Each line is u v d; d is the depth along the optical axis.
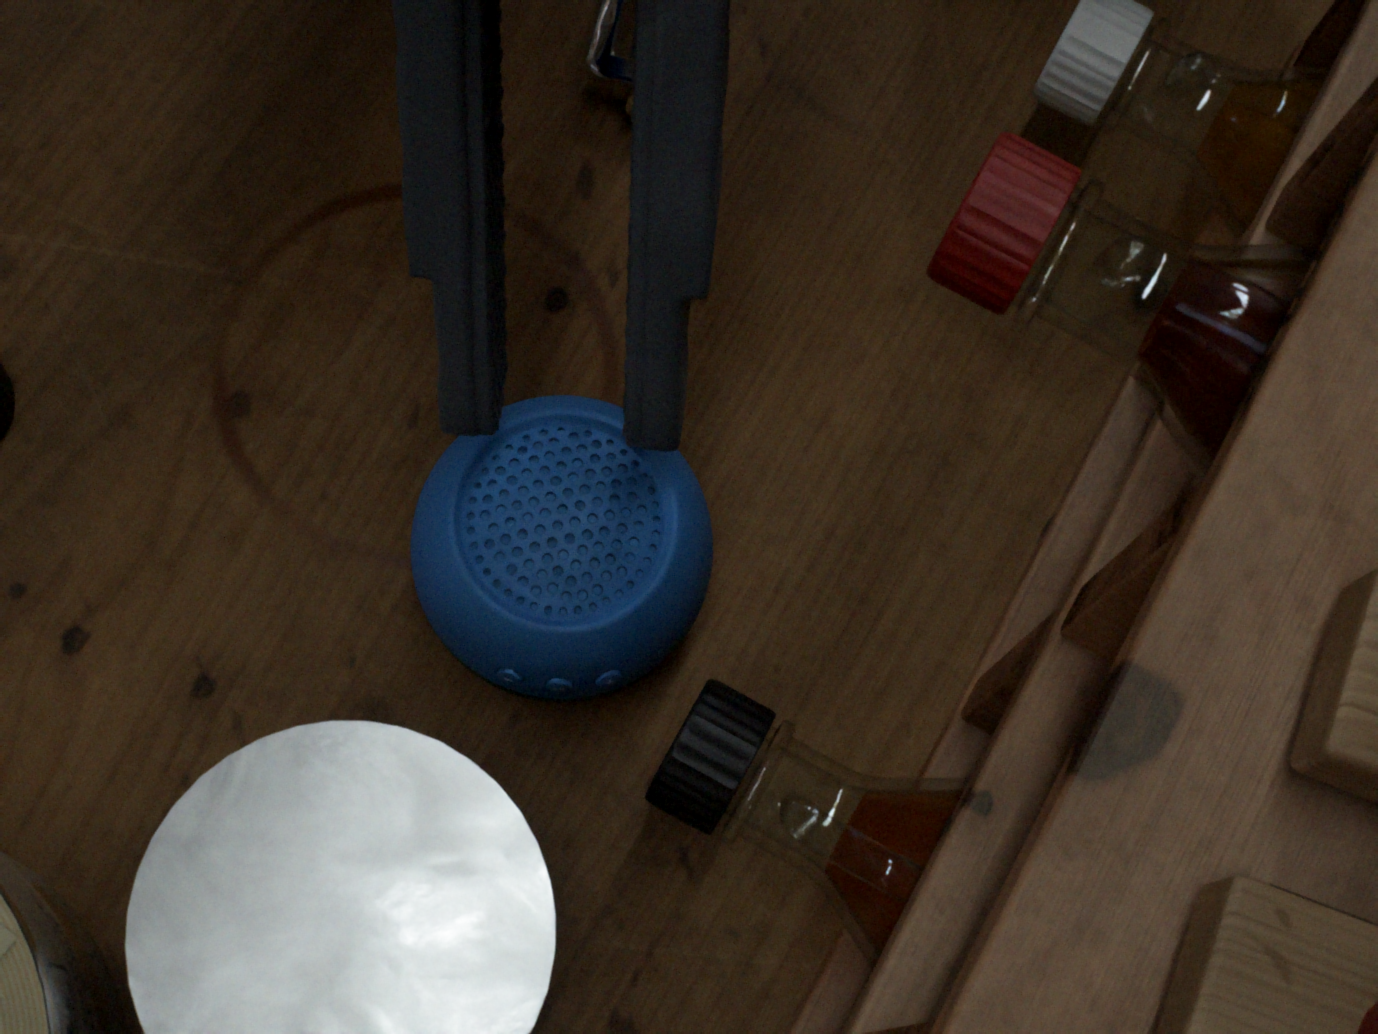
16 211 0.552
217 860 0.479
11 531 0.531
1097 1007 0.312
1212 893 0.303
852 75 0.578
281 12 0.571
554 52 0.573
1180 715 0.324
